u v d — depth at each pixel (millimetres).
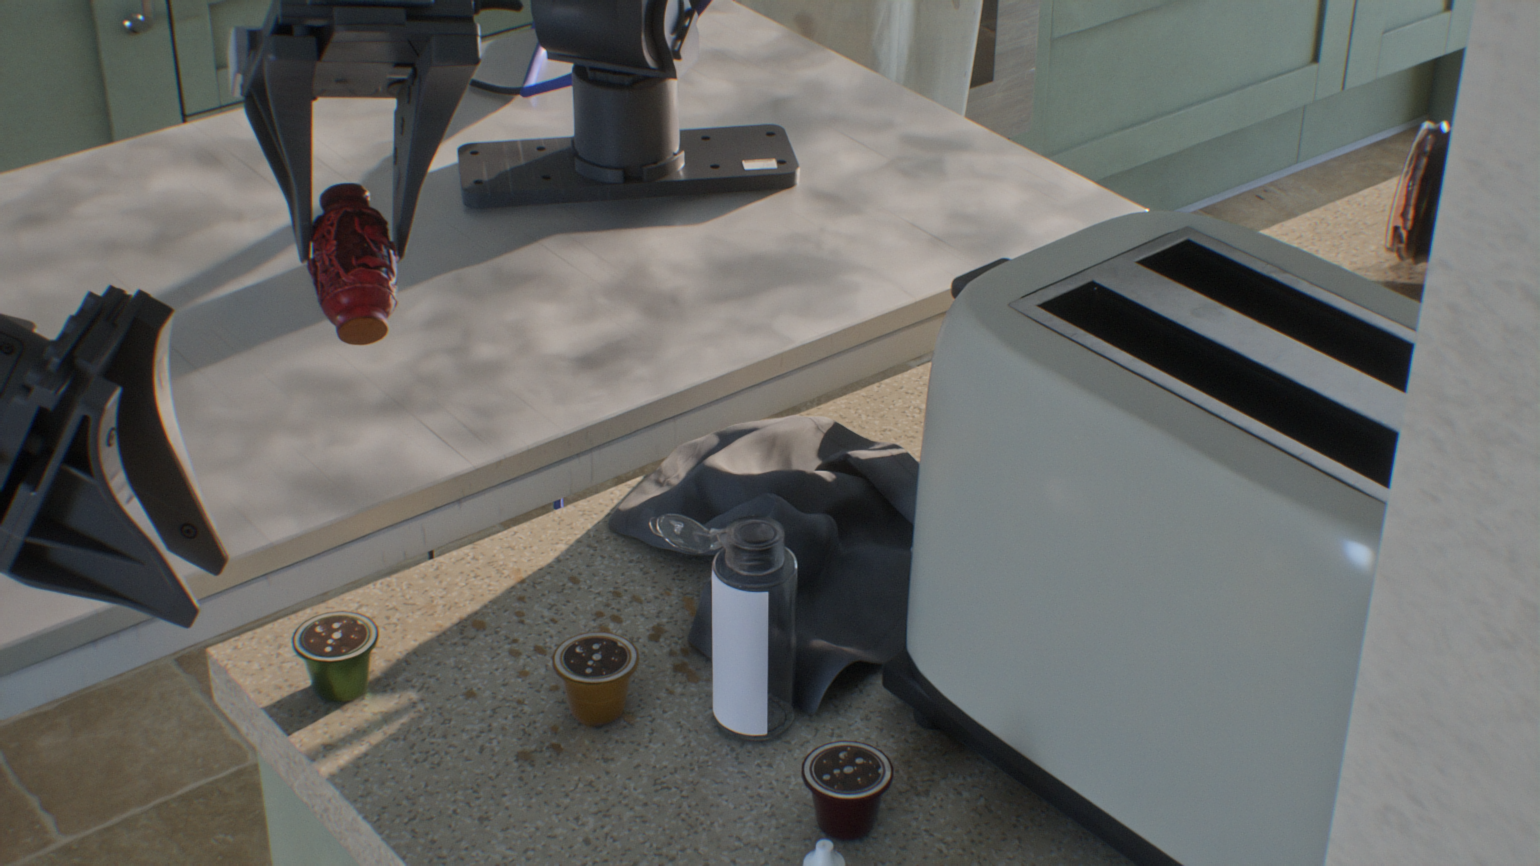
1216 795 869
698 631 1053
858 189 1411
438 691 1031
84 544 970
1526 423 372
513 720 1015
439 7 995
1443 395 384
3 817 2319
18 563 974
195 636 1092
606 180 1394
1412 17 3487
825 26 2617
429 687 1034
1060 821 963
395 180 1070
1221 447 830
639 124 1379
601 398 1206
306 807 1015
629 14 1315
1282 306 936
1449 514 391
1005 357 890
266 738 1028
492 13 2472
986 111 2936
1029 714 938
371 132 1474
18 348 953
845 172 1431
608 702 1002
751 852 946
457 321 1272
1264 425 840
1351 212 1430
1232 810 865
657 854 944
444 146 1457
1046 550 897
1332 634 803
